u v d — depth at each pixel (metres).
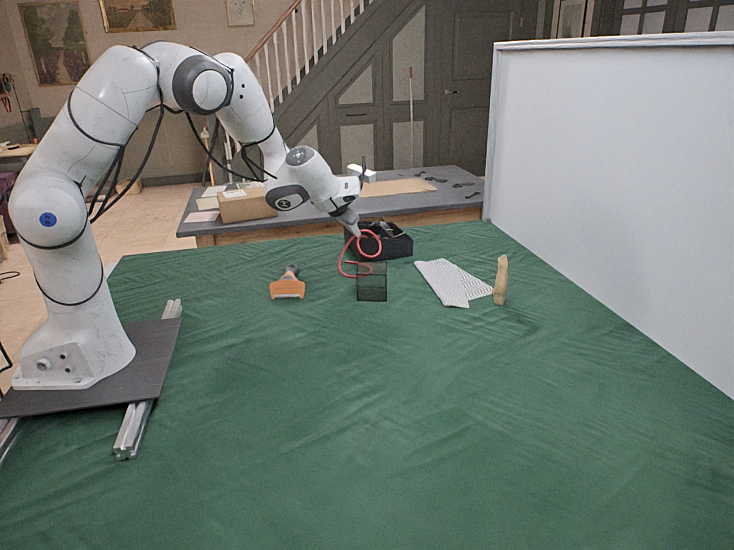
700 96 0.826
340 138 5.503
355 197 1.218
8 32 5.187
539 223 1.412
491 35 5.379
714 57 0.789
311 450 0.765
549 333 1.051
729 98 0.772
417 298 1.224
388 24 5.100
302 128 5.353
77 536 0.632
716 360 0.855
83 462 0.754
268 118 1.015
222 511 0.664
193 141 6.181
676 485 0.671
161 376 0.898
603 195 1.116
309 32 5.951
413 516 0.647
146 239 4.393
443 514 0.648
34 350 0.864
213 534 0.632
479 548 0.600
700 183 0.849
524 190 1.477
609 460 0.720
